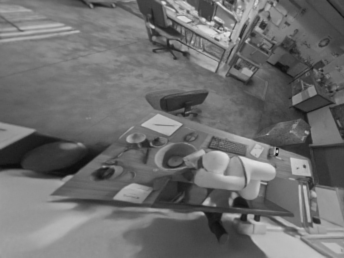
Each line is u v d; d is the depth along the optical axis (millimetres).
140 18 2302
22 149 711
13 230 300
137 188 516
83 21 1679
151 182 615
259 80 3268
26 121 948
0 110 917
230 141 963
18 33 1236
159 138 684
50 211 404
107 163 565
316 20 3359
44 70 1176
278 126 1900
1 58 1077
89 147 843
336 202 1005
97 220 405
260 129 2204
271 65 4388
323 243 537
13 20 1278
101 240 324
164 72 1867
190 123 896
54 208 425
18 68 1094
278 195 779
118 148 626
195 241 397
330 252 478
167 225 459
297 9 3220
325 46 3926
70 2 1748
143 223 441
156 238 375
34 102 1025
